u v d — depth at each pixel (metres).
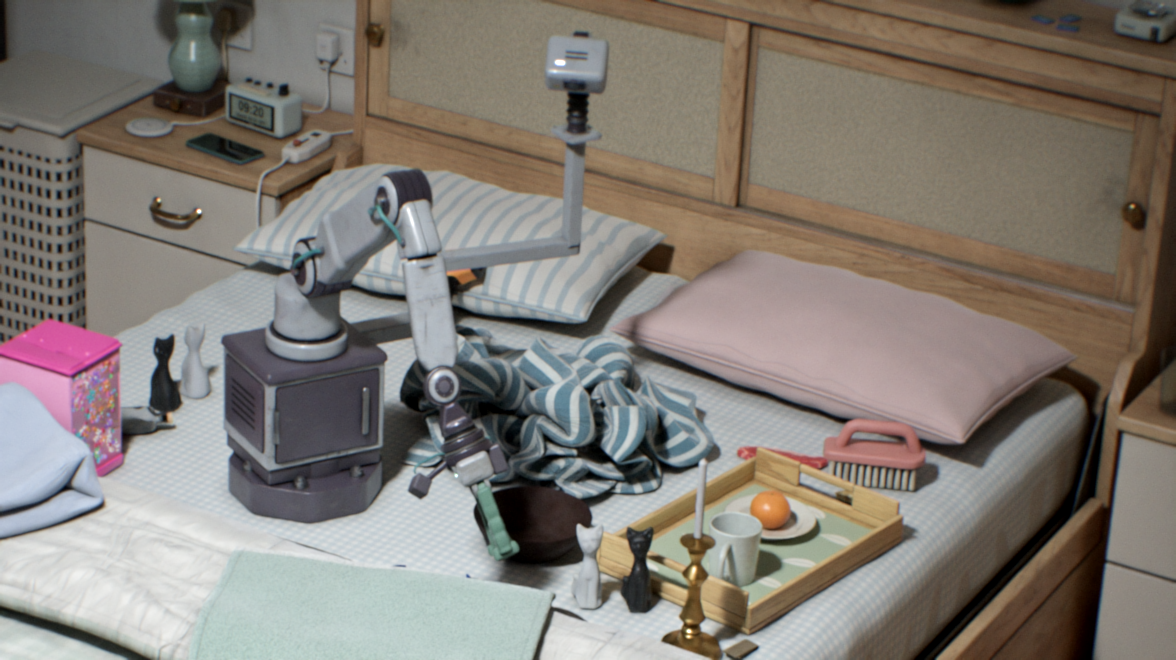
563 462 4.635
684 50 5.378
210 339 5.122
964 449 4.872
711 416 4.941
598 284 5.215
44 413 4.357
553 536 4.541
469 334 4.843
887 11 5.123
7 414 4.371
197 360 4.898
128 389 4.936
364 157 5.812
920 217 5.268
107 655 4.027
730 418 4.943
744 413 4.962
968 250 5.238
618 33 5.436
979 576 4.793
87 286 6.021
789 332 4.957
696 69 5.378
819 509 4.639
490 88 5.618
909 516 4.659
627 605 4.355
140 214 5.887
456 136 5.696
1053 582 4.968
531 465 4.651
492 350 4.930
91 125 5.914
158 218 5.867
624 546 4.404
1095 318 5.132
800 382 4.915
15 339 4.588
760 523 4.404
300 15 6.028
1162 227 5.018
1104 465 5.113
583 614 4.337
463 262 4.651
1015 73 5.057
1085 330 5.149
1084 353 5.164
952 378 4.853
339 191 5.391
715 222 5.455
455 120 5.679
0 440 4.351
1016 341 5.017
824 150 5.321
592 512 4.625
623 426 4.655
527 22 5.528
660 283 5.423
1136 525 5.000
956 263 5.260
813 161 5.339
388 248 5.244
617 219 5.403
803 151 5.343
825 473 4.630
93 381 4.569
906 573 4.543
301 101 5.898
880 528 4.519
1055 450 5.004
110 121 5.939
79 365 4.527
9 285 6.224
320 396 4.508
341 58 6.002
